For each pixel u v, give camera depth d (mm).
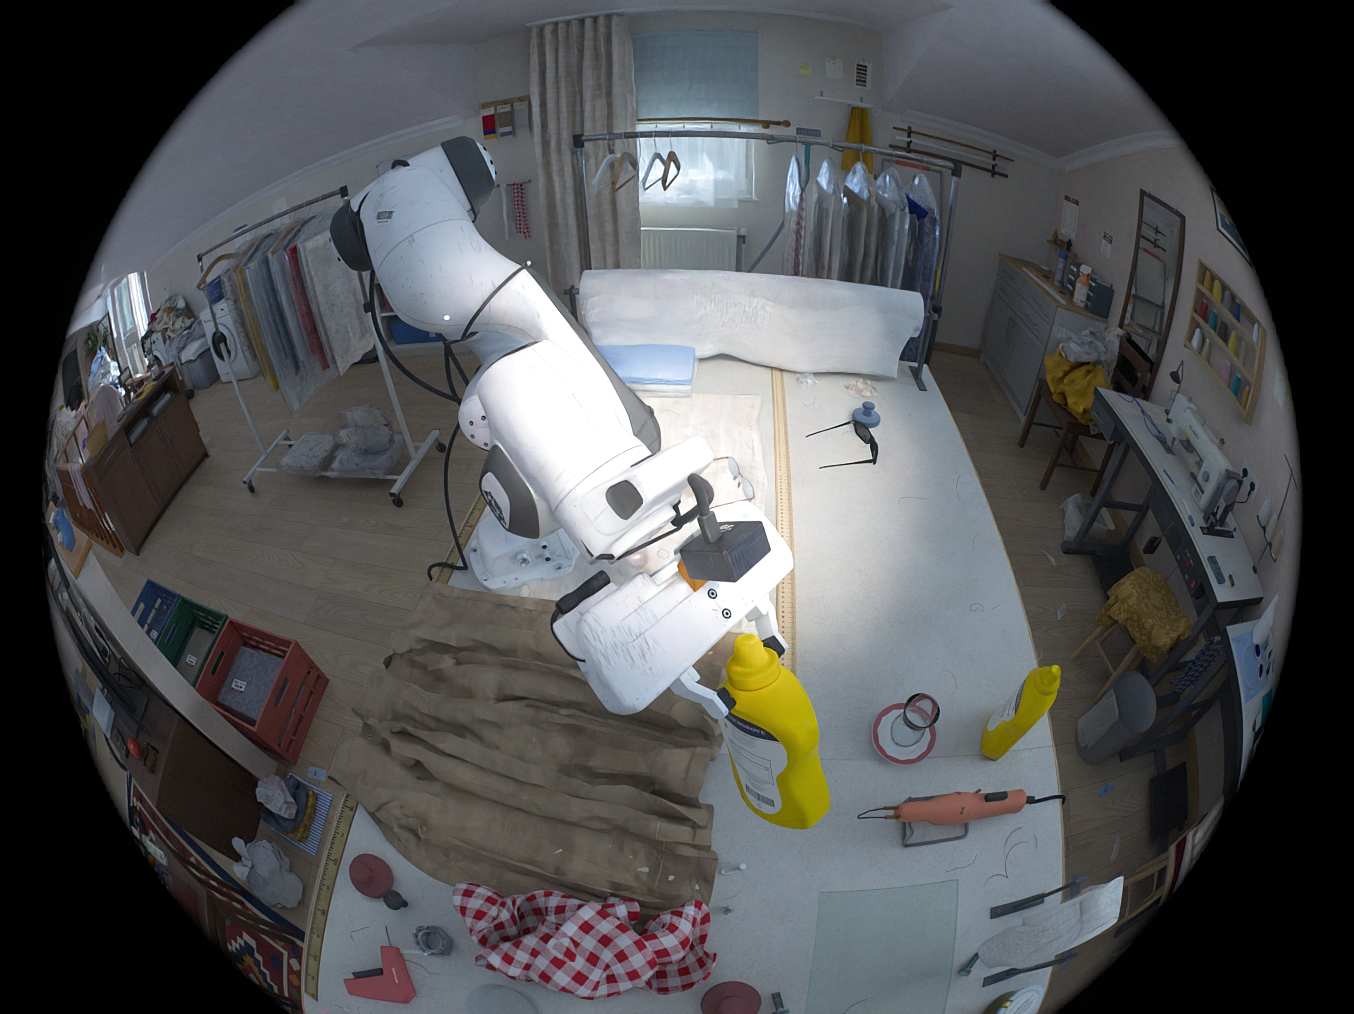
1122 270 1936
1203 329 1291
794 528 1023
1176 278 1408
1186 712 1076
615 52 2191
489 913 477
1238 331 974
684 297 1333
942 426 1267
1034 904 453
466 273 437
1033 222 2685
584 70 2279
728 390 1383
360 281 1856
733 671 395
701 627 389
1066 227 2463
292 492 2567
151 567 2114
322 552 2229
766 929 516
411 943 469
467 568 952
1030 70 1270
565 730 734
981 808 554
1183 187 1014
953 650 805
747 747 408
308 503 2492
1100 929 245
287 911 996
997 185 2592
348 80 1665
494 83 2583
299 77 1359
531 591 926
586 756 703
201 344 3627
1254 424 971
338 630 1910
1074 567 2033
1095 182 1935
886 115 2477
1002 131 2175
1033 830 550
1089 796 1252
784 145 2766
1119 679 1321
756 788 426
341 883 516
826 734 721
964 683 758
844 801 642
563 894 519
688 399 1351
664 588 393
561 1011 423
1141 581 1366
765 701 383
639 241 3081
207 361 3769
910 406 1332
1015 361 2847
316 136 2293
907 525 1019
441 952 453
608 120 2568
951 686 757
